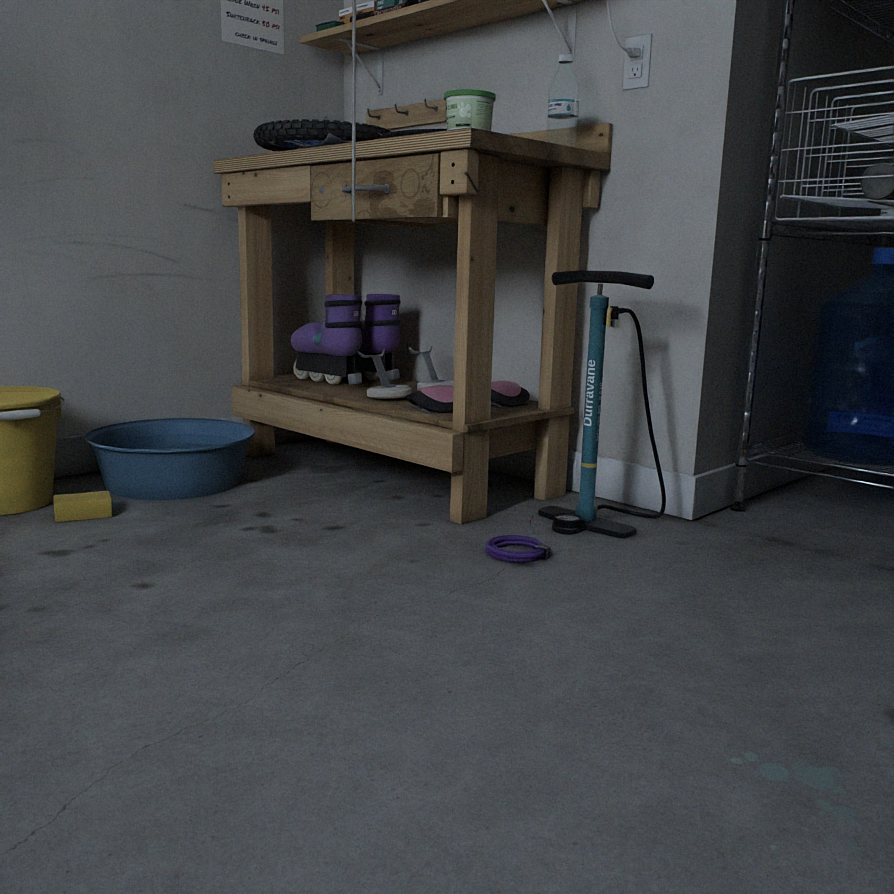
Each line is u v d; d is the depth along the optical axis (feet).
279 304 8.790
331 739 3.496
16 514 6.389
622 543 6.083
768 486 7.581
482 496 6.539
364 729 3.577
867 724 3.721
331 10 8.643
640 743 3.526
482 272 6.119
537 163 6.456
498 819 3.019
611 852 2.864
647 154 6.542
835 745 3.549
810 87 6.949
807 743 3.559
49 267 7.118
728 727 3.667
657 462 6.373
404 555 5.715
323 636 4.452
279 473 7.817
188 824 2.949
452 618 4.720
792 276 7.310
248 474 7.752
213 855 2.800
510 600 4.995
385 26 7.624
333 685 3.941
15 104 6.729
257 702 3.772
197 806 3.047
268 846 2.849
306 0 8.420
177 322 8.018
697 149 6.251
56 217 7.091
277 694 3.846
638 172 6.617
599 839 2.927
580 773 3.306
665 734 3.599
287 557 5.618
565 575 5.423
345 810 3.046
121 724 3.567
